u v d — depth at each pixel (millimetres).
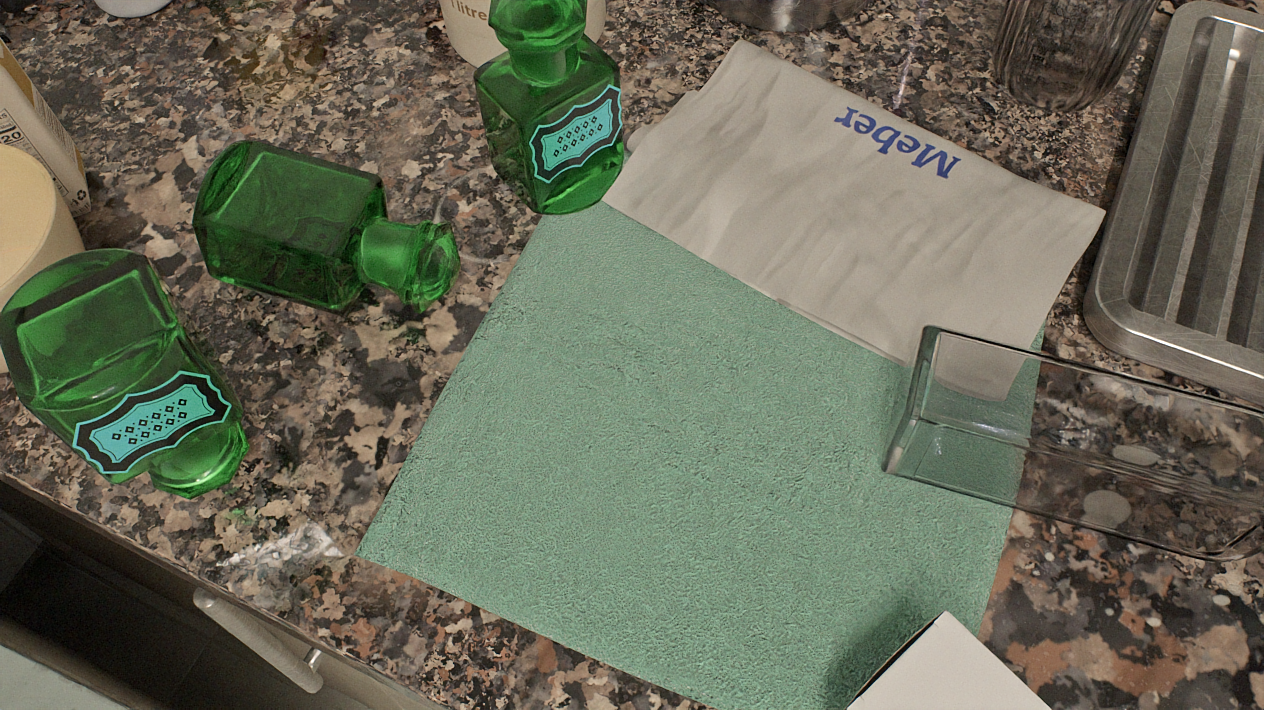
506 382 434
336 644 380
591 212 481
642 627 379
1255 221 463
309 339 450
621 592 386
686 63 532
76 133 520
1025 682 365
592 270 463
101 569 1345
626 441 419
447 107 521
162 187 499
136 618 1309
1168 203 453
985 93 515
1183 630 373
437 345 447
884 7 550
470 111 519
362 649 379
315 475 416
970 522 396
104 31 560
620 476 411
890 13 548
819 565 389
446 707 368
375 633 382
